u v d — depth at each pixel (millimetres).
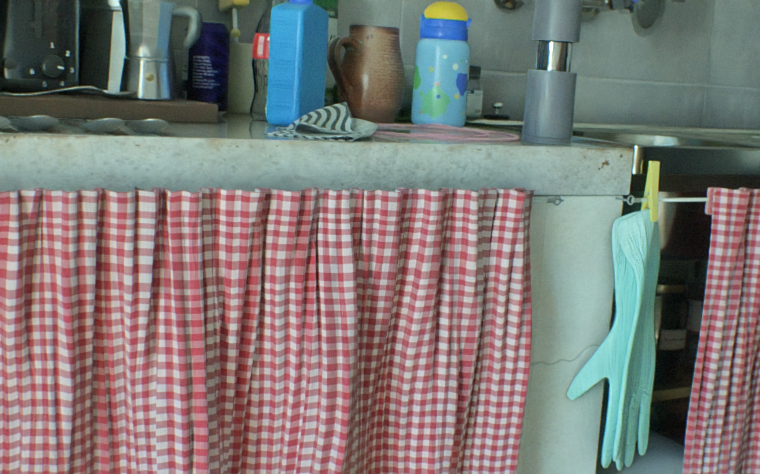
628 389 1278
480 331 1161
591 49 1824
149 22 1193
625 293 1274
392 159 1103
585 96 1836
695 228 1407
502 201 1139
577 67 1816
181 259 966
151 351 971
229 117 1358
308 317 1042
